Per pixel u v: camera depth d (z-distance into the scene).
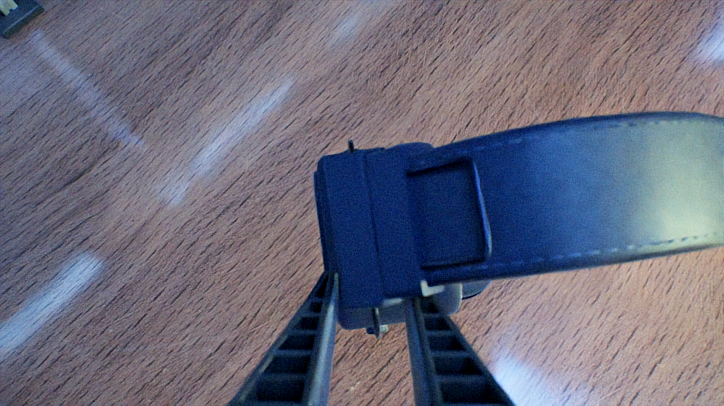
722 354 0.439
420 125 0.557
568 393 0.435
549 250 0.126
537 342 0.454
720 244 0.137
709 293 0.461
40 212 0.548
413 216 0.140
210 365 0.467
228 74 0.607
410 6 0.629
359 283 0.148
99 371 0.473
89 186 0.557
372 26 0.621
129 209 0.541
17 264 0.524
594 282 0.472
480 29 0.606
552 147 0.128
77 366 0.476
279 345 0.125
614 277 0.473
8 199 0.557
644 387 0.433
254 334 0.476
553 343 0.453
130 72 0.619
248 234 0.519
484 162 0.132
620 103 0.549
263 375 0.112
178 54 0.625
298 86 0.592
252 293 0.493
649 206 0.128
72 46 0.644
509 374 0.445
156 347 0.478
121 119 0.591
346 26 0.624
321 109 0.576
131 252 0.520
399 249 0.140
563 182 0.127
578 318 0.460
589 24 0.597
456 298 0.183
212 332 0.480
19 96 0.616
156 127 0.583
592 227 0.125
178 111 0.590
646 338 0.449
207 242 0.518
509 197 0.129
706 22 0.585
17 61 0.640
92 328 0.490
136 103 0.599
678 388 0.431
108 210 0.543
